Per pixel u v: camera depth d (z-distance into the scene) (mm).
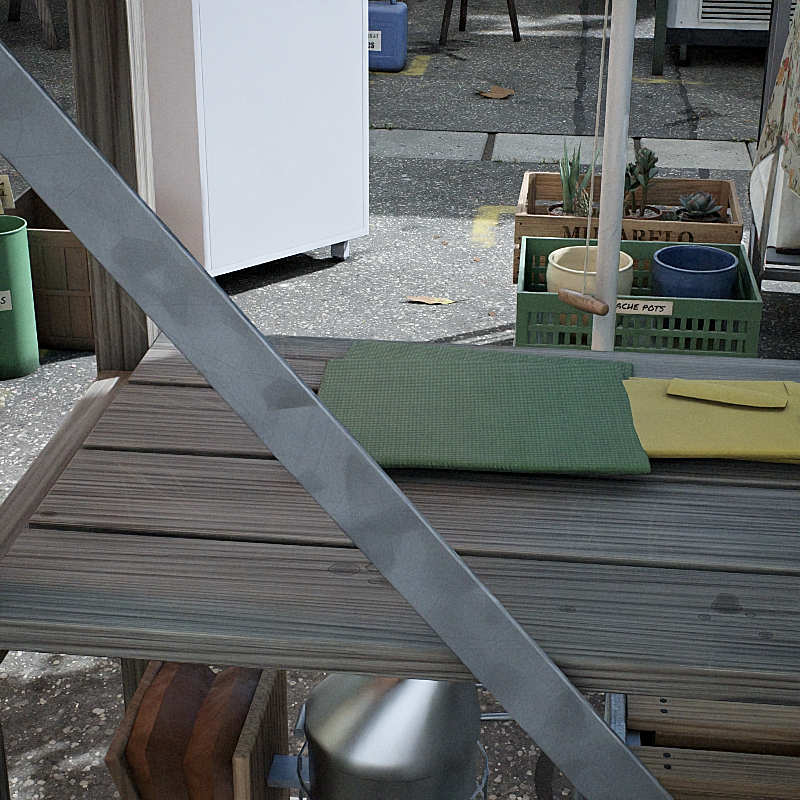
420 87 5431
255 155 3404
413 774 866
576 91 5394
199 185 3331
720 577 705
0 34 6251
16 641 672
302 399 600
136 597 686
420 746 864
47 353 3189
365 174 3644
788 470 805
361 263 3716
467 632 635
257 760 891
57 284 3146
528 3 6986
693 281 2606
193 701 930
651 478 799
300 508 763
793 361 939
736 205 2945
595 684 647
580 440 805
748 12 5632
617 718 929
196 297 587
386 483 611
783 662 643
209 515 756
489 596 627
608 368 893
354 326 3339
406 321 3368
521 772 1946
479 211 4105
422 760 865
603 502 771
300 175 3509
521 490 782
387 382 872
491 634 634
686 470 804
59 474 830
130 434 839
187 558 718
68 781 1923
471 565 714
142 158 916
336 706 886
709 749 959
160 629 663
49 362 3145
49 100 563
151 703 915
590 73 5660
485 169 4478
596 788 659
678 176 4424
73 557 718
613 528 747
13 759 1963
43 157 572
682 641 657
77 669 2146
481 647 637
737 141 4796
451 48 6056
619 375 884
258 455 820
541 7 6895
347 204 3634
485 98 5288
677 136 4837
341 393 858
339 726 877
